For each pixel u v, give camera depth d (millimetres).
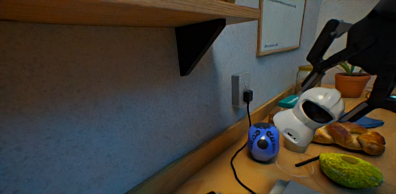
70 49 247
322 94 232
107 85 291
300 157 514
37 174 248
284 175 451
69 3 141
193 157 464
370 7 1038
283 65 895
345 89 950
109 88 295
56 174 264
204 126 507
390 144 549
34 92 229
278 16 718
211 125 532
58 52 238
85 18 202
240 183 431
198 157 480
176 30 365
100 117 293
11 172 230
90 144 290
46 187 259
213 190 422
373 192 391
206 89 482
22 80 220
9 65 210
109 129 308
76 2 139
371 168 388
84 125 278
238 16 283
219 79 517
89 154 291
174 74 391
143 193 364
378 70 194
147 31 325
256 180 442
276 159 513
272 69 798
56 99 246
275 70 828
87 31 257
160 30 344
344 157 415
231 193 409
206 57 457
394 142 558
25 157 236
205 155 502
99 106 288
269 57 749
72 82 256
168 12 201
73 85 257
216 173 477
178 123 429
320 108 232
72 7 153
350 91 940
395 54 177
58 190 270
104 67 283
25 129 230
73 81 256
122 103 316
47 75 235
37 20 201
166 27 346
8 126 219
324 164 420
